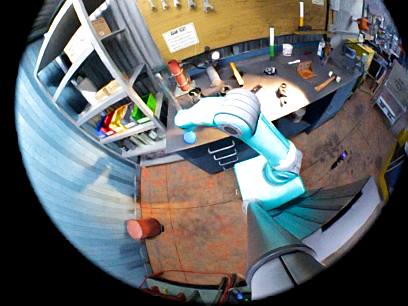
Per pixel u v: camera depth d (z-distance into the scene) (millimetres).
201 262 477
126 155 1088
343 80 559
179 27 715
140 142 1077
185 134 560
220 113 221
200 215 925
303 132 1255
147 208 1017
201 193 1109
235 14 715
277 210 295
